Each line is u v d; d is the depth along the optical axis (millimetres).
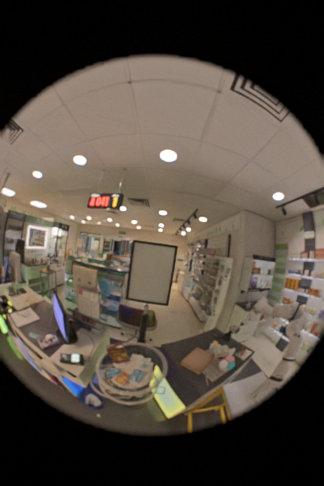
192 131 709
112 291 2256
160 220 4468
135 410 318
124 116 590
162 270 547
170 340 1889
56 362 287
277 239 1853
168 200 2517
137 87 276
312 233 715
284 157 420
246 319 580
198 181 1571
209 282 2799
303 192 579
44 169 1175
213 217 3044
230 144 706
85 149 993
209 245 3774
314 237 664
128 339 1779
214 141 751
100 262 2438
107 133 792
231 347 637
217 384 286
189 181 1630
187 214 3260
